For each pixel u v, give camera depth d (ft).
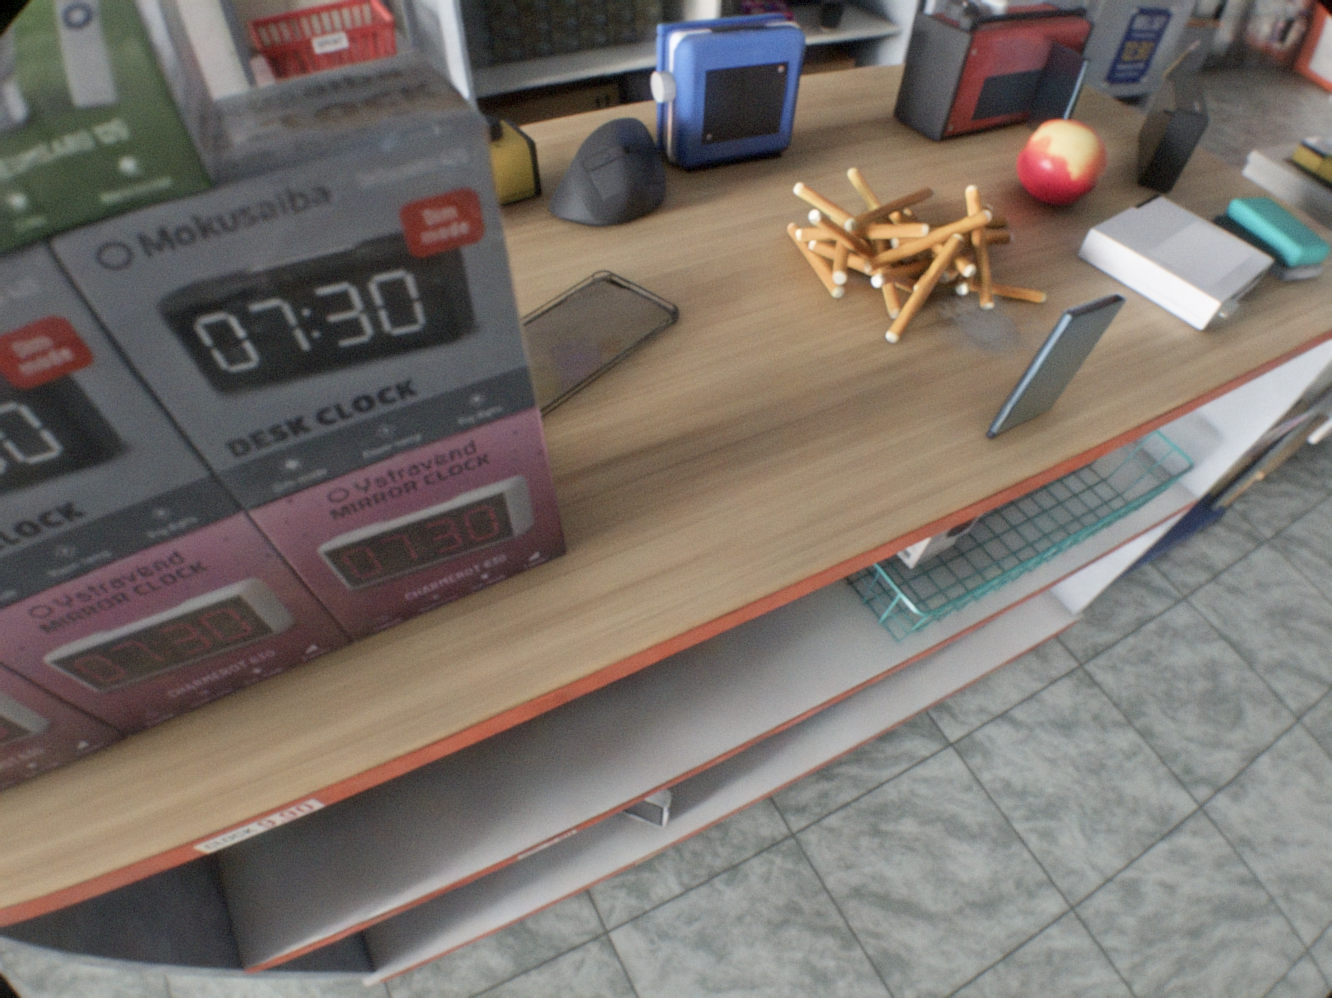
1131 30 8.416
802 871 3.628
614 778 2.286
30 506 0.678
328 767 1.051
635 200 1.923
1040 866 3.638
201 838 0.982
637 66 6.336
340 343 0.738
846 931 3.449
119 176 0.508
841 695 2.479
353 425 0.831
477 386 0.882
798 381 1.592
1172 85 2.153
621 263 1.847
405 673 1.149
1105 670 4.352
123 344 0.614
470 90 5.745
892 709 3.717
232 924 1.959
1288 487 5.334
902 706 3.728
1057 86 2.242
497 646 1.183
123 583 0.823
